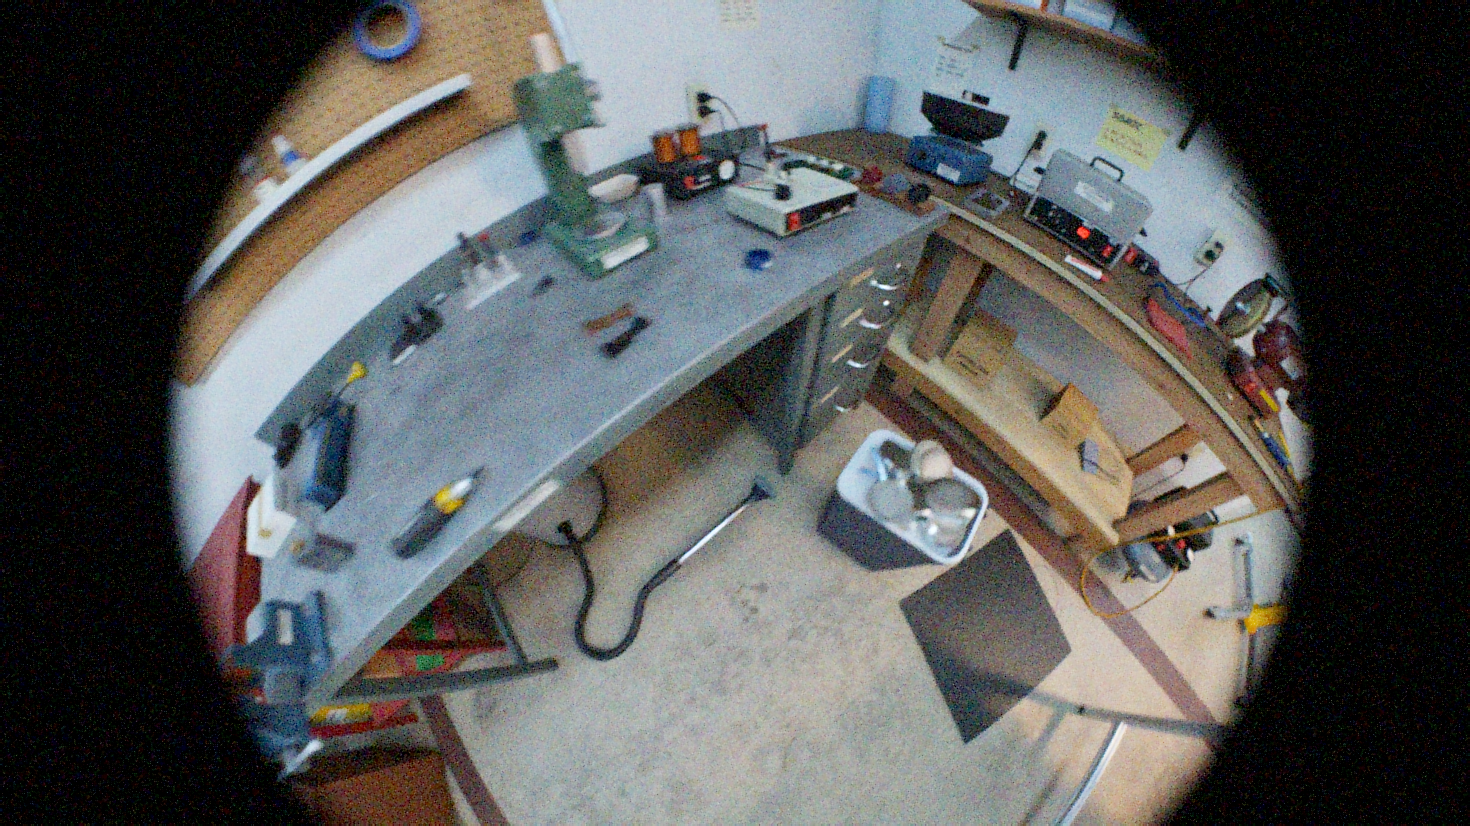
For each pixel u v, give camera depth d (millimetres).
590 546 1174
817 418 988
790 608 1041
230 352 241
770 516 1202
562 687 918
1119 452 928
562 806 696
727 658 971
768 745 822
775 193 487
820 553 1125
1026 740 701
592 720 865
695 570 1120
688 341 411
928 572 1056
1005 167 805
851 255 497
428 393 411
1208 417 367
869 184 632
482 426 369
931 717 811
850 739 810
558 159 431
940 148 646
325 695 205
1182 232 440
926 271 1241
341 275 384
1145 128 359
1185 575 825
